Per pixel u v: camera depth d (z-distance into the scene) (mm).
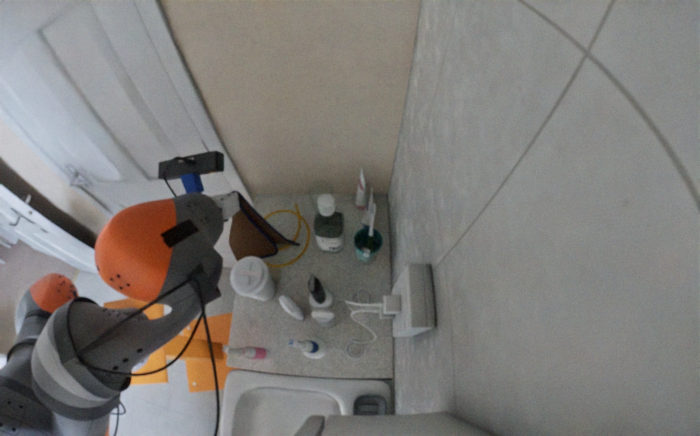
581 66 81
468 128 222
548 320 112
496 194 177
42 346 163
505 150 161
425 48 339
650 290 54
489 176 187
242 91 502
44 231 763
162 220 262
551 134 112
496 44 152
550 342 108
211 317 1426
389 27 382
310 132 616
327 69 463
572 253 99
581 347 85
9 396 127
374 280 702
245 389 562
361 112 559
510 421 126
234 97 514
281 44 412
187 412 1149
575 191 98
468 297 221
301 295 683
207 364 1289
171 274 257
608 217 77
